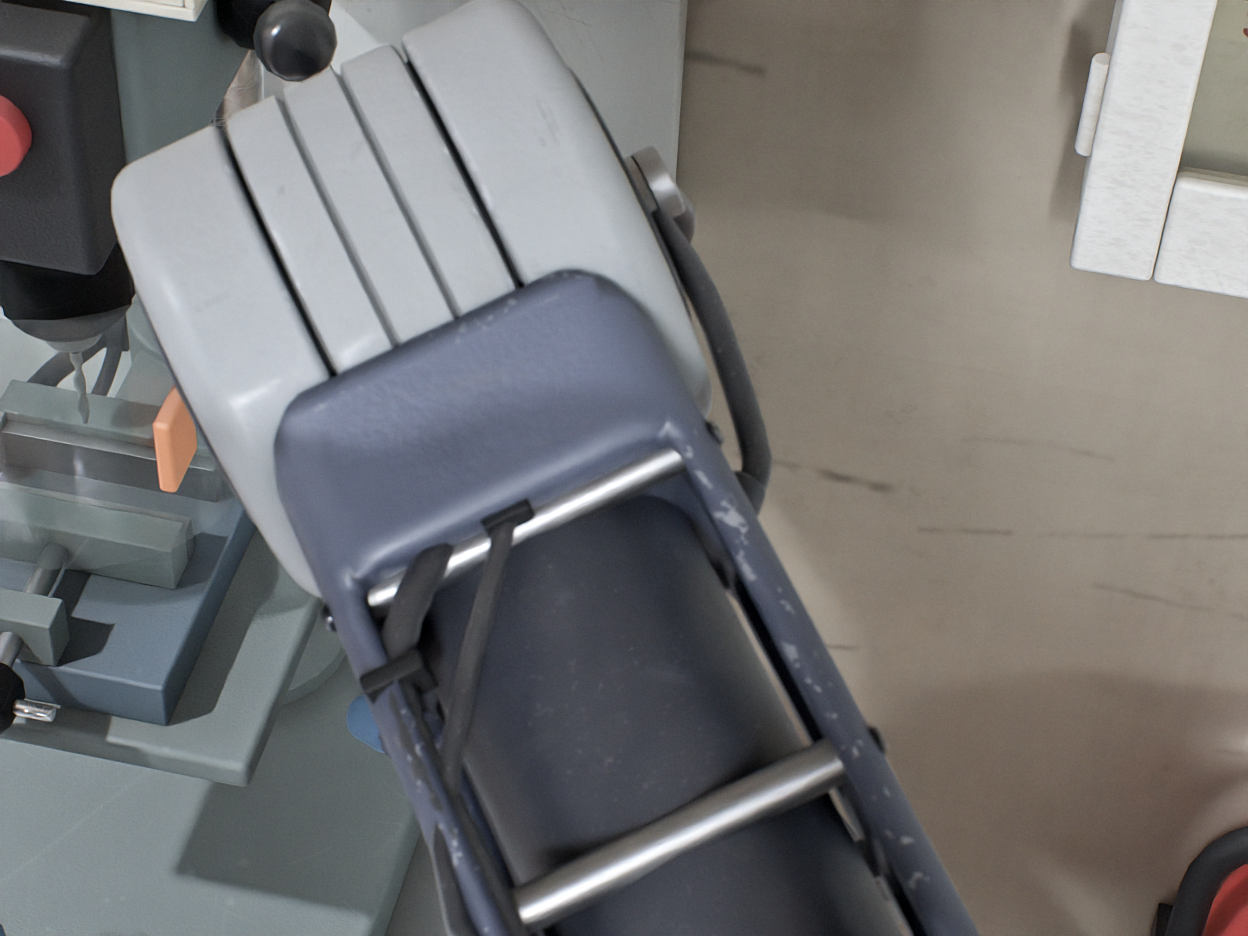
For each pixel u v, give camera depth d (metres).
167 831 1.101
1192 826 1.369
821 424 1.230
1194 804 1.357
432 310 0.514
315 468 0.504
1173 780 1.348
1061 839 1.398
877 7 1.068
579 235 0.514
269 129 0.532
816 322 1.188
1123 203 0.968
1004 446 1.216
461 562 0.499
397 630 0.489
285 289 0.514
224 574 0.932
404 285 0.513
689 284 0.552
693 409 0.503
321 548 0.499
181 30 0.778
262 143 0.529
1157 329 1.150
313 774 1.124
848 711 0.469
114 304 0.862
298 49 0.693
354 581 0.493
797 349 1.202
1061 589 1.271
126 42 0.741
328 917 1.074
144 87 0.756
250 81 0.953
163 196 0.527
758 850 0.468
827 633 1.327
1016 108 1.087
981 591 1.284
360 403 0.507
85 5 0.724
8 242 0.757
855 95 1.099
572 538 0.499
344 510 0.498
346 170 0.519
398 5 1.088
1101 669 1.303
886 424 1.222
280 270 0.519
